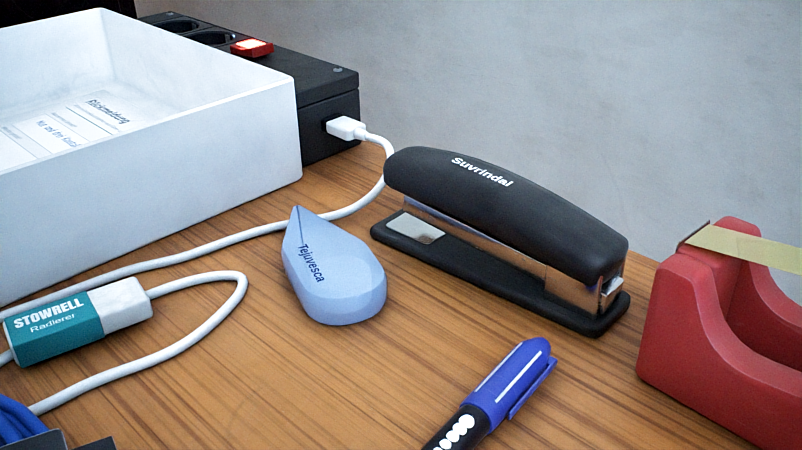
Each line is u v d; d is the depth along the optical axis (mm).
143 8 2627
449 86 1662
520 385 264
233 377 286
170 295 335
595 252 293
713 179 1278
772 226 1231
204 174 381
